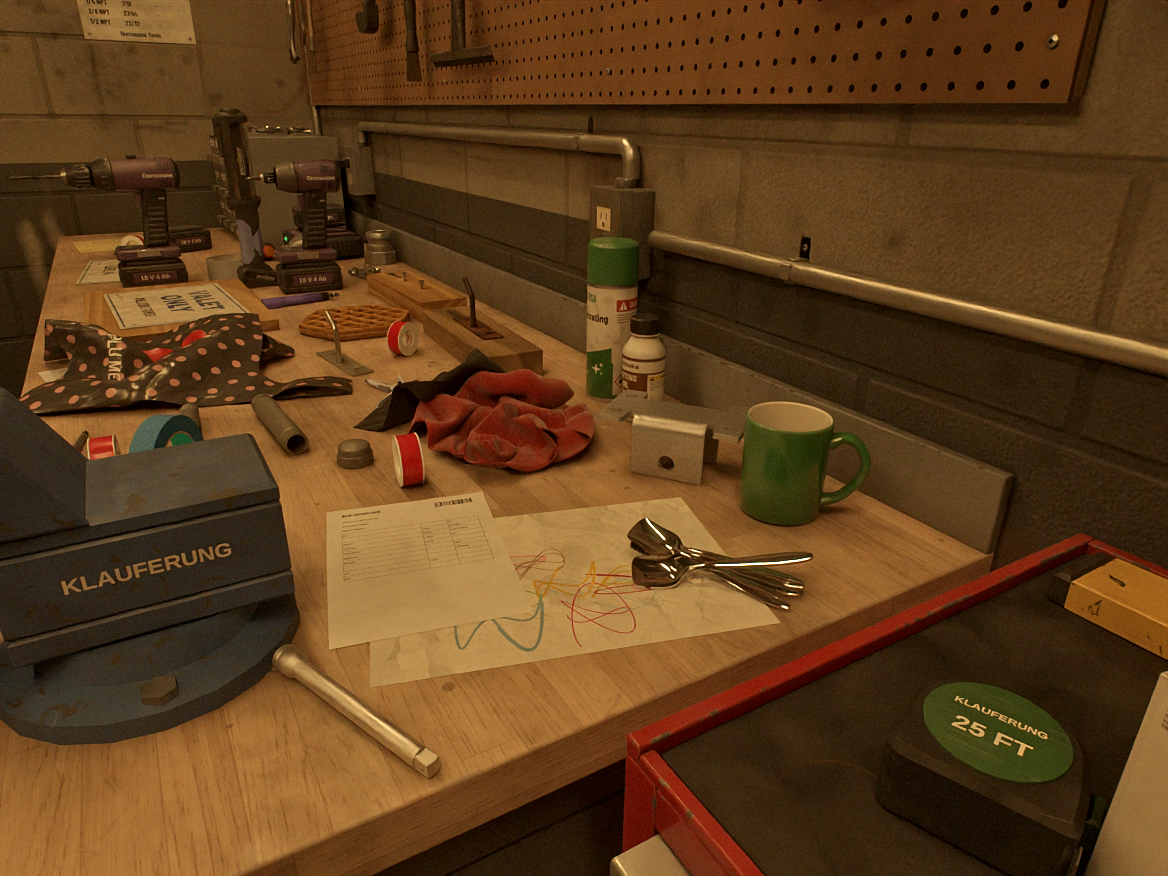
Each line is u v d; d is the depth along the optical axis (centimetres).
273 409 89.9
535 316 133.6
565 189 120.1
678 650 54.5
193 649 49.4
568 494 76.5
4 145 212.0
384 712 48.5
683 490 77.7
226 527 49.0
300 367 113.0
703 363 95.8
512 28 120.3
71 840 39.8
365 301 152.5
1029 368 62.3
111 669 47.3
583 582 62.2
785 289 83.8
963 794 33.9
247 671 50.0
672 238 95.6
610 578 62.8
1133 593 50.2
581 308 119.3
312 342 125.2
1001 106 60.2
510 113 131.0
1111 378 57.1
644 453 79.9
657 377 92.1
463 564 64.3
